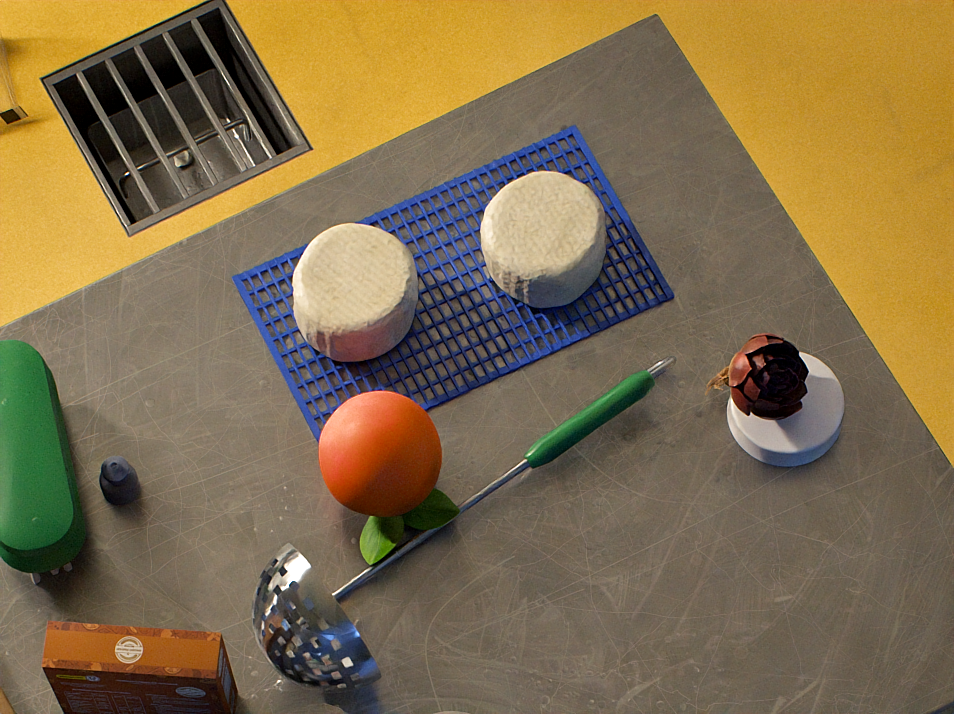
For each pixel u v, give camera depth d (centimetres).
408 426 214.0
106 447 223.7
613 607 218.9
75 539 216.1
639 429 223.9
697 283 228.2
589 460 223.1
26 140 333.5
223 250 229.5
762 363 216.8
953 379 322.4
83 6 339.6
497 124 233.3
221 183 331.5
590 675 217.0
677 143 232.6
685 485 222.3
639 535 220.9
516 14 338.9
